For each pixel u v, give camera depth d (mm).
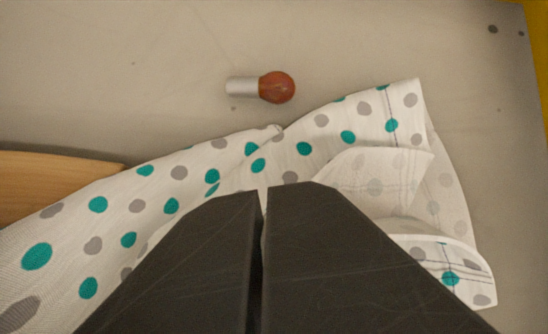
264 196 168
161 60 233
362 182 155
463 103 225
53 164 180
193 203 171
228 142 193
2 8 248
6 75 226
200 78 228
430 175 198
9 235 140
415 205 187
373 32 247
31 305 137
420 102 187
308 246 54
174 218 167
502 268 184
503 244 189
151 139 210
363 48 241
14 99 219
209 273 51
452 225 183
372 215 154
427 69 235
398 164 165
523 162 209
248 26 247
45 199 172
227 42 241
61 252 143
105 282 156
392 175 163
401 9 256
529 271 184
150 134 211
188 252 56
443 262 158
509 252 188
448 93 228
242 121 216
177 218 166
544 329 173
